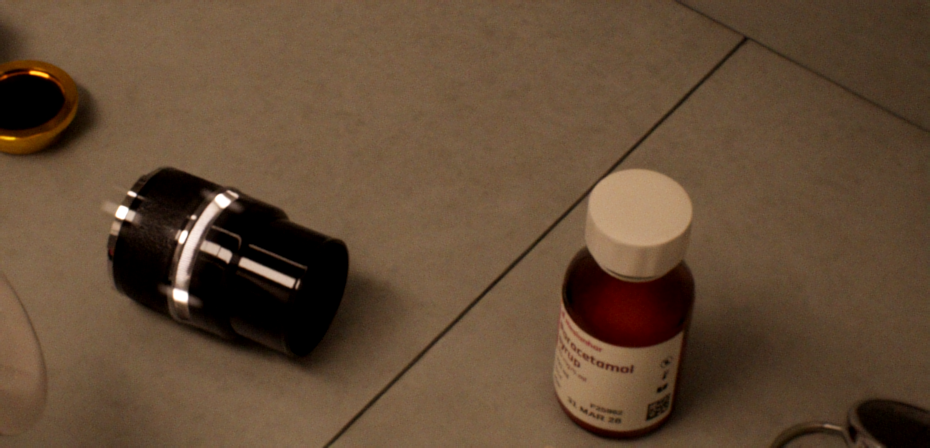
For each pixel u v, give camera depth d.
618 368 0.751
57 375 0.810
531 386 0.804
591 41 0.936
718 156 0.886
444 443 0.787
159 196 0.800
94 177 0.882
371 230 0.860
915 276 0.840
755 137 0.894
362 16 0.948
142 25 0.946
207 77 0.922
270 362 0.814
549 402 0.799
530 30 0.941
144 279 0.798
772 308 0.830
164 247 0.791
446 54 0.931
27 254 0.853
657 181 0.731
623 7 0.951
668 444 0.785
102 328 0.826
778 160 0.885
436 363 0.813
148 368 0.812
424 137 0.896
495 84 0.917
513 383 0.806
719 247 0.852
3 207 0.871
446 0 0.955
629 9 0.950
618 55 0.929
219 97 0.914
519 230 0.859
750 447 0.784
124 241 0.798
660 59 0.927
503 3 0.953
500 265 0.846
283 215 0.808
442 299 0.834
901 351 0.814
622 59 0.927
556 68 0.924
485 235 0.857
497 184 0.877
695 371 0.809
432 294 0.836
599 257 0.726
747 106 0.907
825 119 0.901
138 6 0.954
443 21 0.945
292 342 0.808
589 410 0.775
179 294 0.793
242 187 0.877
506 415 0.795
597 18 0.946
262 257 0.782
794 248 0.851
